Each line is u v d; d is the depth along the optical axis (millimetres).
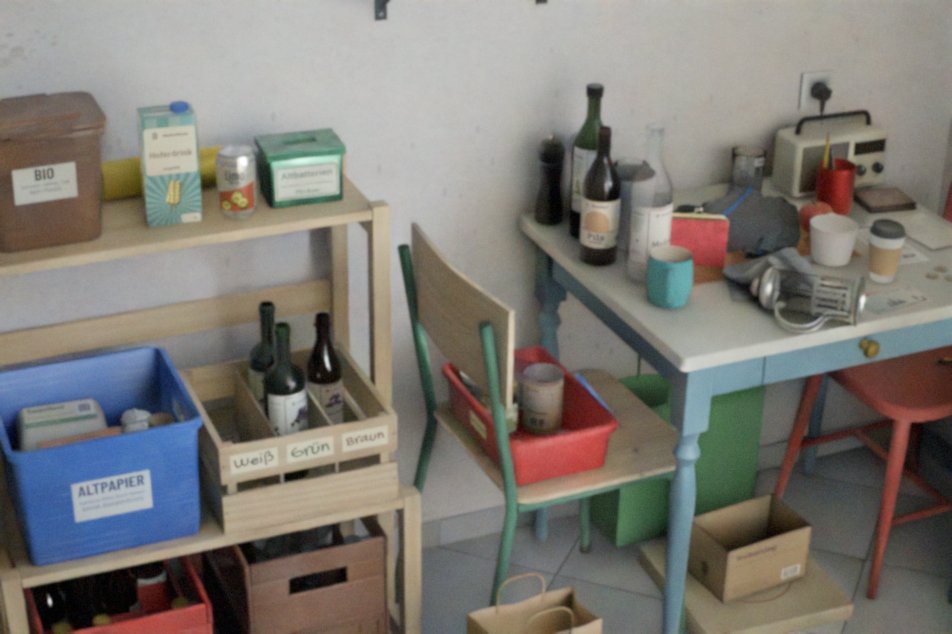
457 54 2982
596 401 2917
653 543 3470
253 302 2992
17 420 2744
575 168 3000
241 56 2811
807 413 3454
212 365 2918
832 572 3380
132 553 2671
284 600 2864
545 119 3119
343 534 3283
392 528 3037
